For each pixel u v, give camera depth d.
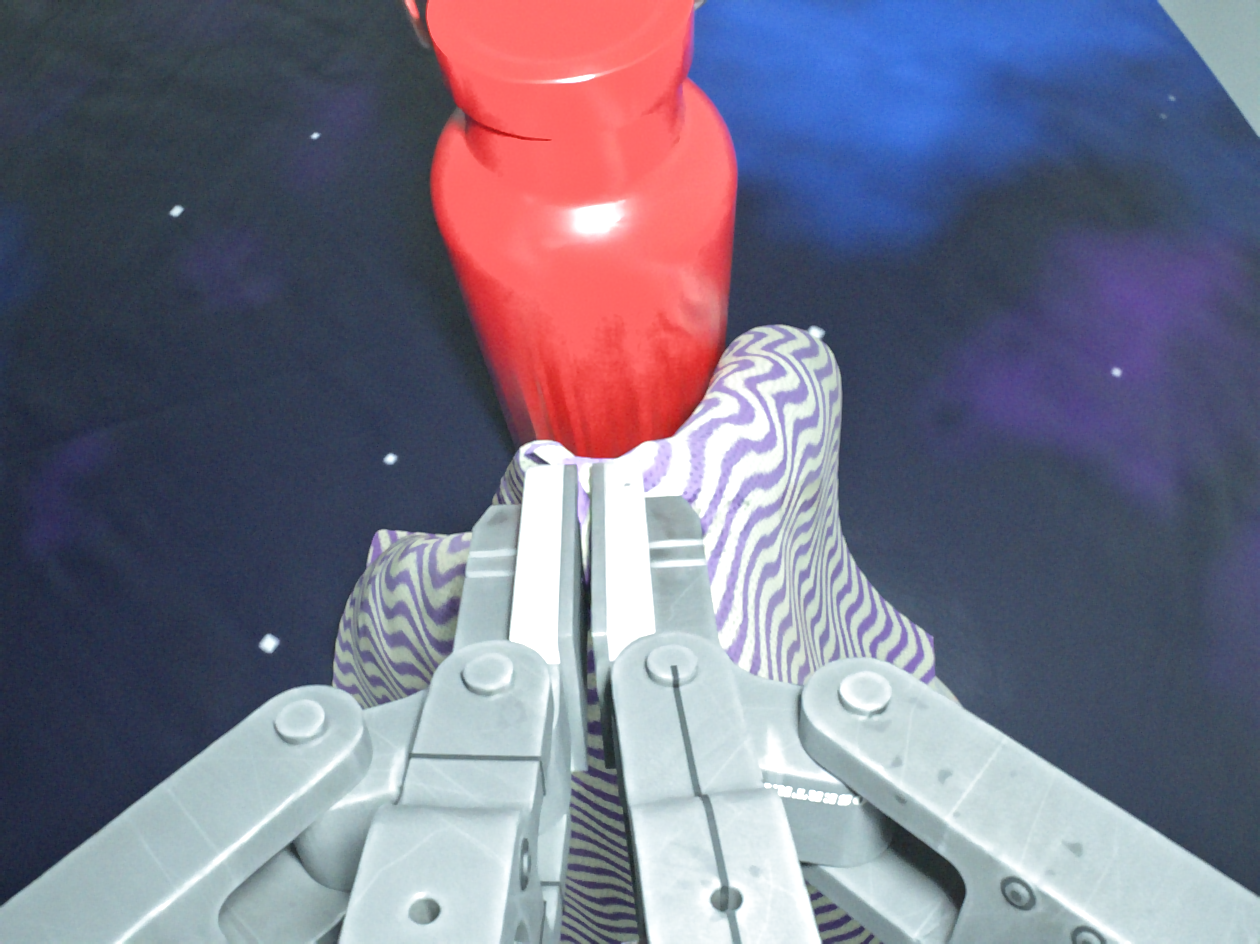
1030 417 0.381
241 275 0.430
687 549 0.121
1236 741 0.322
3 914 0.071
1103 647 0.342
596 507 0.122
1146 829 0.074
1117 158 0.436
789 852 0.071
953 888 0.093
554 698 0.100
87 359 0.417
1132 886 0.069
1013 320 0.400
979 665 0.343
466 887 0.070
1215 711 0.328
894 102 0.453
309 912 0.094
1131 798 0.318
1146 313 0.399
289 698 0.094
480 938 0.066
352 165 0.452
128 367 0.414
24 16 0.537
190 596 0.369
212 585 0.370
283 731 0.089
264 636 0.361
